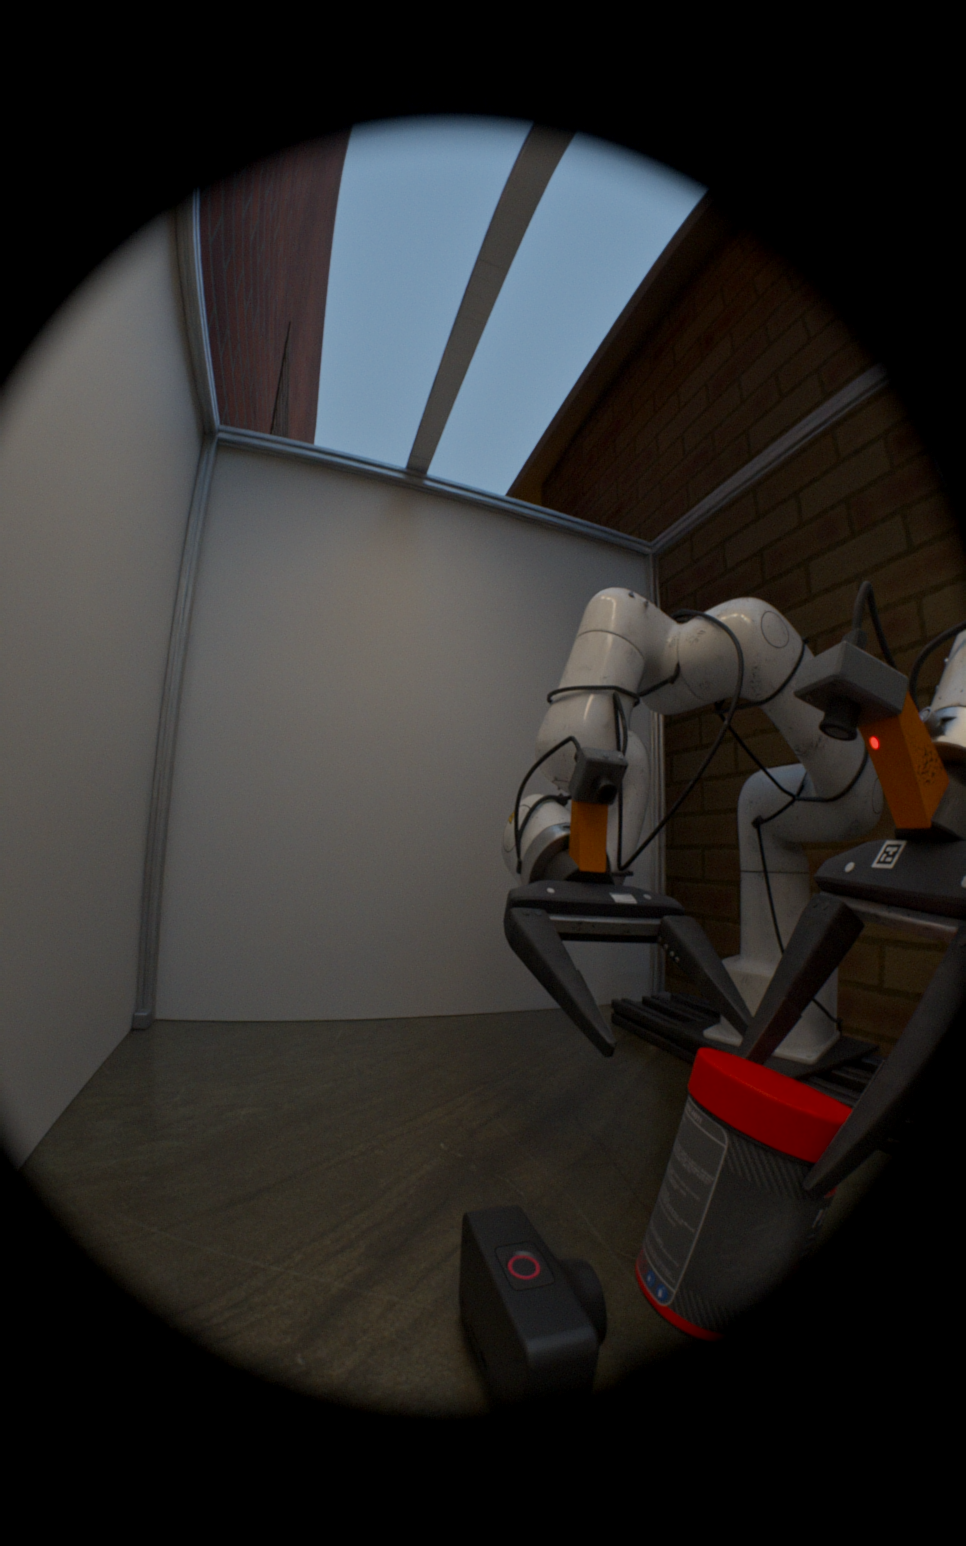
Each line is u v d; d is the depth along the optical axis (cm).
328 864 70.4
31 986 31.9
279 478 73.9
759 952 53.6
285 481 74.1
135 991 58.2
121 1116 37.9
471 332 55.4
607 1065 57.4
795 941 25.2
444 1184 34.6
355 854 71.7
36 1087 31.7
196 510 67.9
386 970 71.4
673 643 50.0
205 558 69.2
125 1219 26.2
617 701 45.3
